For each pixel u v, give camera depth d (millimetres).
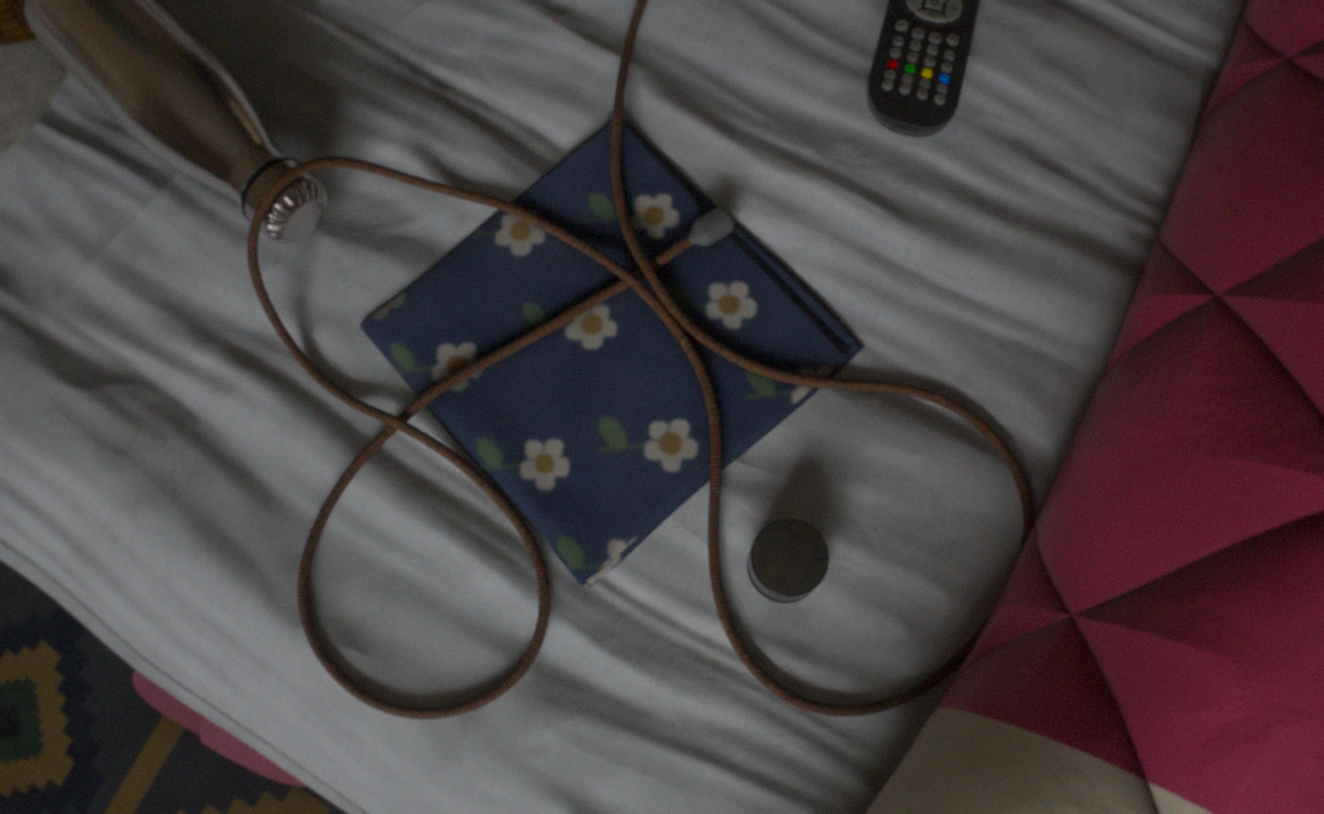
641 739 486
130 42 528
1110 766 382
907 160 588
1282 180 498
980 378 547
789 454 533
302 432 532
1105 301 563
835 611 508
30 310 550
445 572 510
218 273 560
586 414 536
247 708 505
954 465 532
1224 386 452
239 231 569
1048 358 551
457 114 593
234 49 608
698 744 486
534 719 486
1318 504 396
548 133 590
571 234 561
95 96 549
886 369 548
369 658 491
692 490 524
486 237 565
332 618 497
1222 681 380
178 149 528
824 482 529
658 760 482
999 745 408
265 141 535
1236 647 383
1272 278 467
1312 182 484
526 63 605
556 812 472
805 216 575
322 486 523
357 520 517
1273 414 428
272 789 1001
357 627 496
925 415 540
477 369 537
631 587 510
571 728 486
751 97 599
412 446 531
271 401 537
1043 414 541
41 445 520
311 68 604
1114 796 376
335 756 494
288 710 495
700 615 507
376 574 508
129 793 994
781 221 574
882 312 558
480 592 508
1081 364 551
